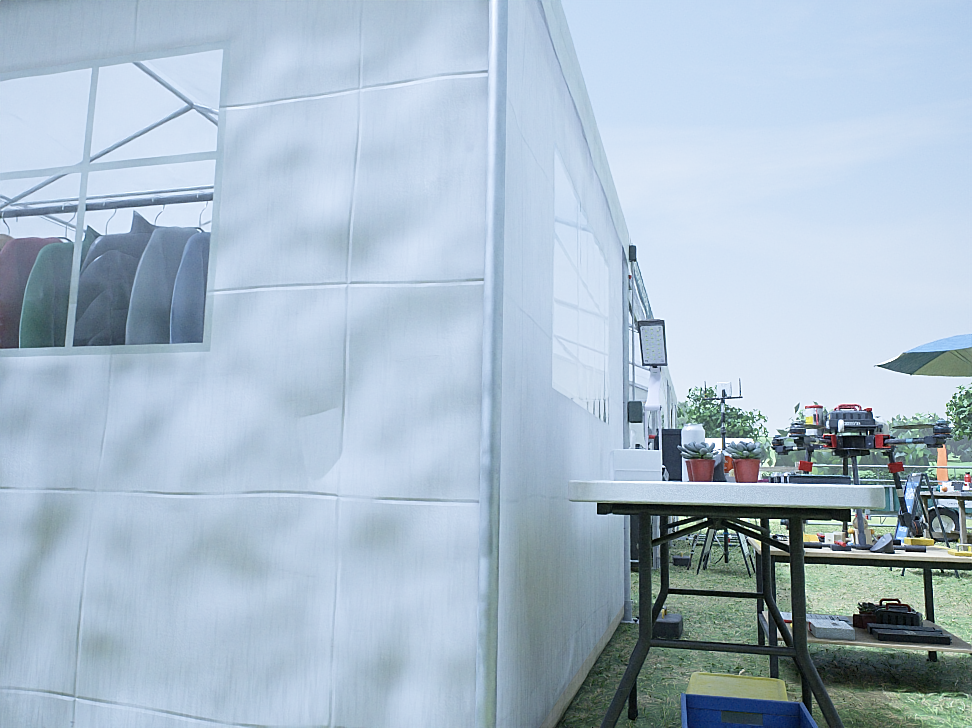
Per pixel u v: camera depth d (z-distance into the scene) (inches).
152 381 74.69
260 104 75.98
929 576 140.01
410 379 67.94
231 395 72.25
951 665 135.06
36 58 84.30
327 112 74.11
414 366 68.01
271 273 72.98
